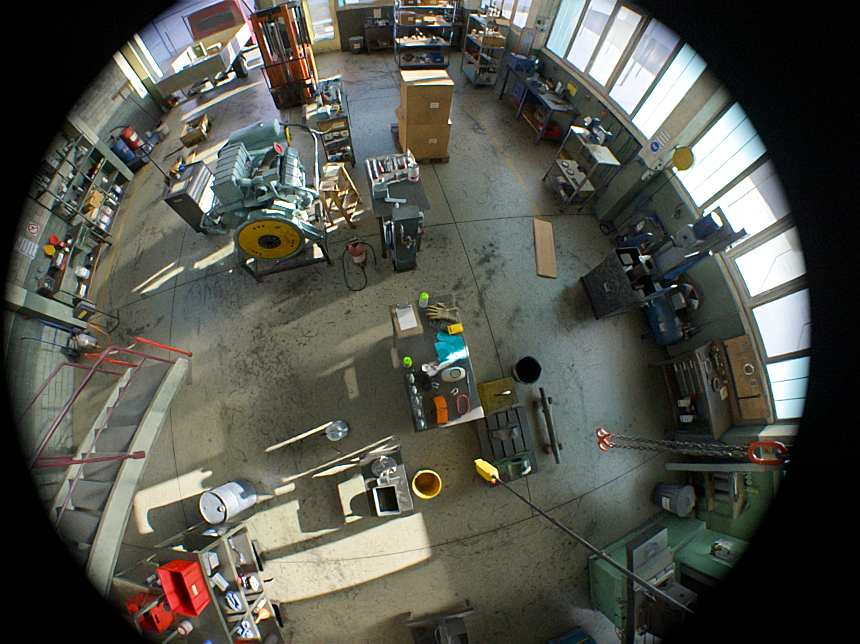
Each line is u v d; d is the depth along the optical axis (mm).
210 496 2021
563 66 3213
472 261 3396
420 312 2342
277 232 2493
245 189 2395
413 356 2235
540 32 3096
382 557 2399
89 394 2750
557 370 3008
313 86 4249
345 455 2729
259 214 2259
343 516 2532
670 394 2717
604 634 1894
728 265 1930
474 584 2290
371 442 2775
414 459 2729
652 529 1754
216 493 2021
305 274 3321
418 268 3354
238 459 2663
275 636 1778
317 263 3366
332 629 2069
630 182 2808
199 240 3510
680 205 2353
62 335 2669
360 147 4035
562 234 3576
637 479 2585
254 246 2592
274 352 3033
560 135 4171
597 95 2898
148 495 2417
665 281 2603
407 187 2652
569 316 3206
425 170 3865
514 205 3698
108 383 2825
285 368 2983
